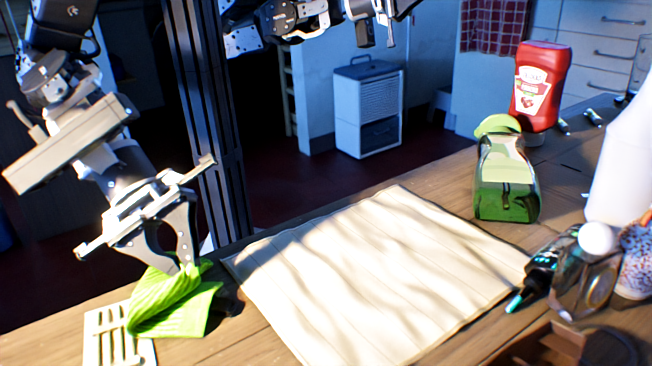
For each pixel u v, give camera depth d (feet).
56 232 6.613
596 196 1.677
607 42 6.165
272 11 2.601
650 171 1.489
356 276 1.566
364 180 7.705
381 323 1.364
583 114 2.823
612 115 2.786
